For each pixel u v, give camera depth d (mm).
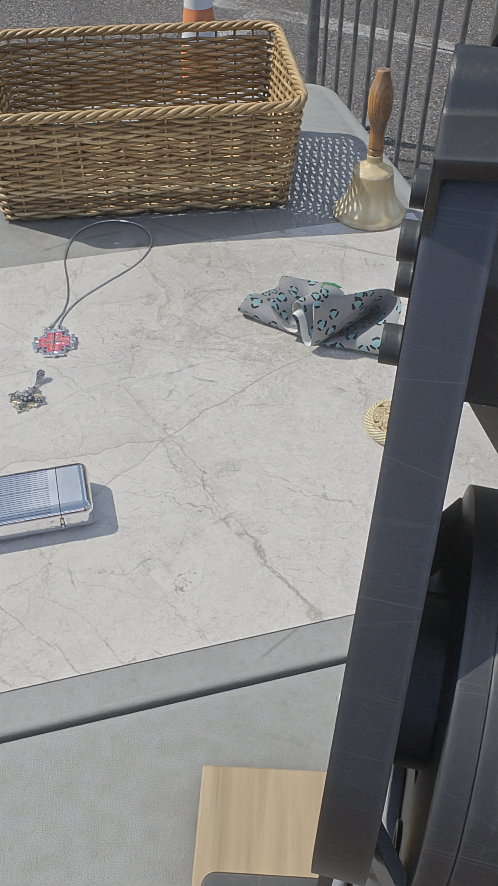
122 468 702
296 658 579
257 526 659
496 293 101
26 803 510
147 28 1049
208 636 590
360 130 1138
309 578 625
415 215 985
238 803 495
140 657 578
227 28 1061
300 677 569
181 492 683
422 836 118
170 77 1092
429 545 103
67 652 581
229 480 692
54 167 920
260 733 541
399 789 168
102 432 731
